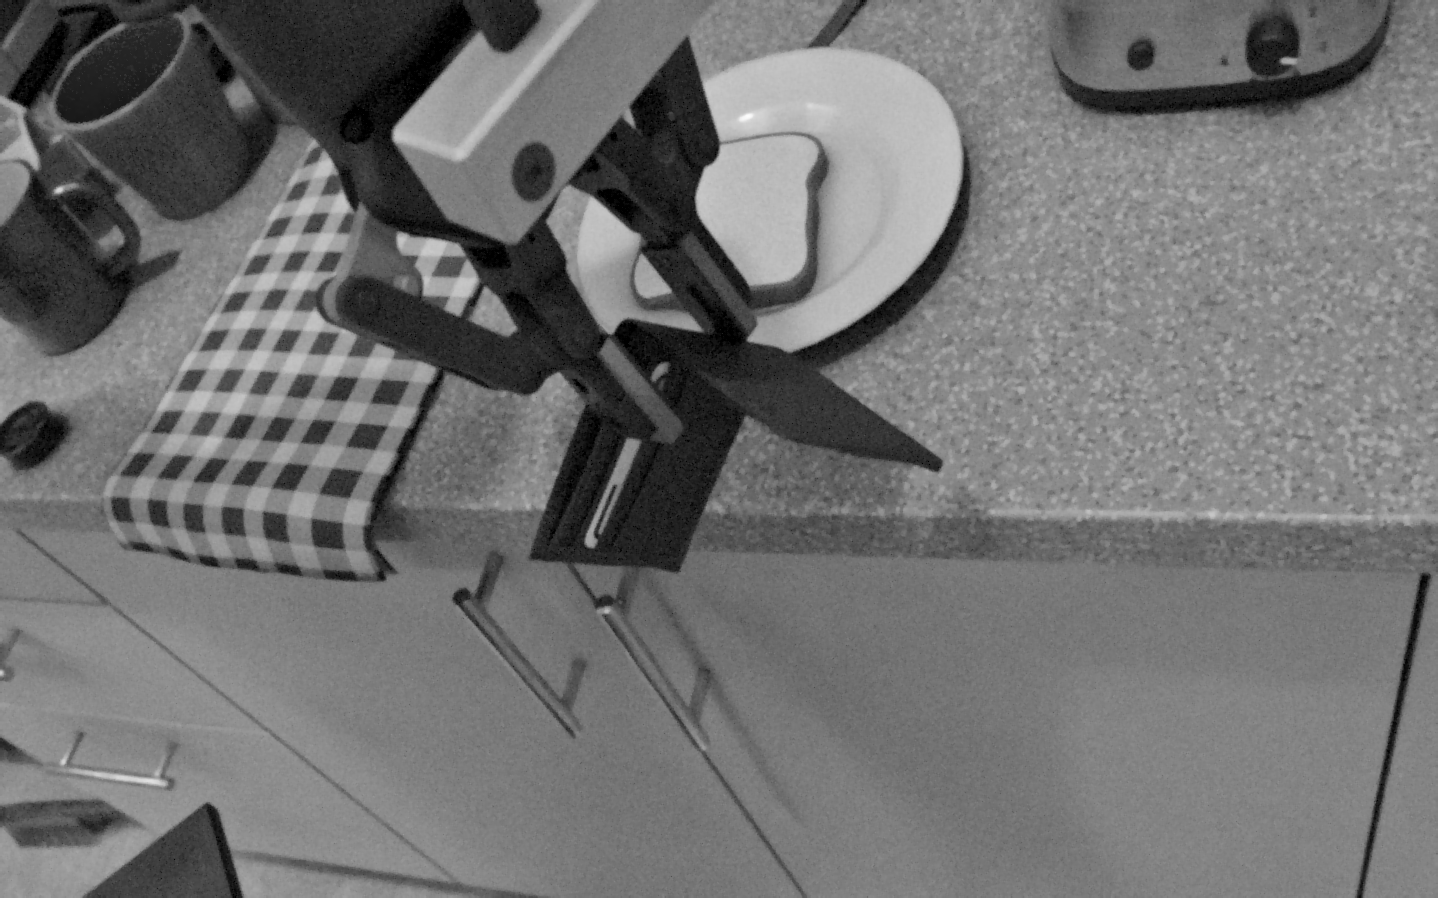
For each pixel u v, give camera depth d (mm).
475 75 263
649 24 276
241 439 736
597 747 986
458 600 730
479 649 887
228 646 1000
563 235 757
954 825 941
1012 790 865
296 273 808
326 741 1134
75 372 845
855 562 675
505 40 260
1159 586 626
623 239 712
